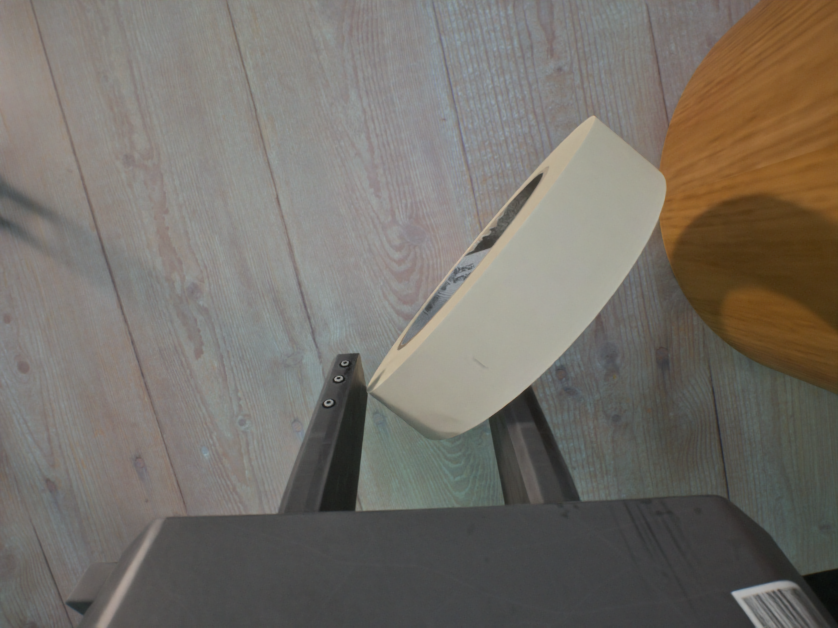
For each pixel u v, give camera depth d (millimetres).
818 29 101
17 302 202
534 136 181
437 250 189
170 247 195
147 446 208
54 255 198
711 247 150
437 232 188
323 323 196
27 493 215
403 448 202
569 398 195
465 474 202
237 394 202
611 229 77
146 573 51
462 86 180
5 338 205
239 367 201
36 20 185
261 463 206
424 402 93
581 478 199
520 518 54
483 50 178
